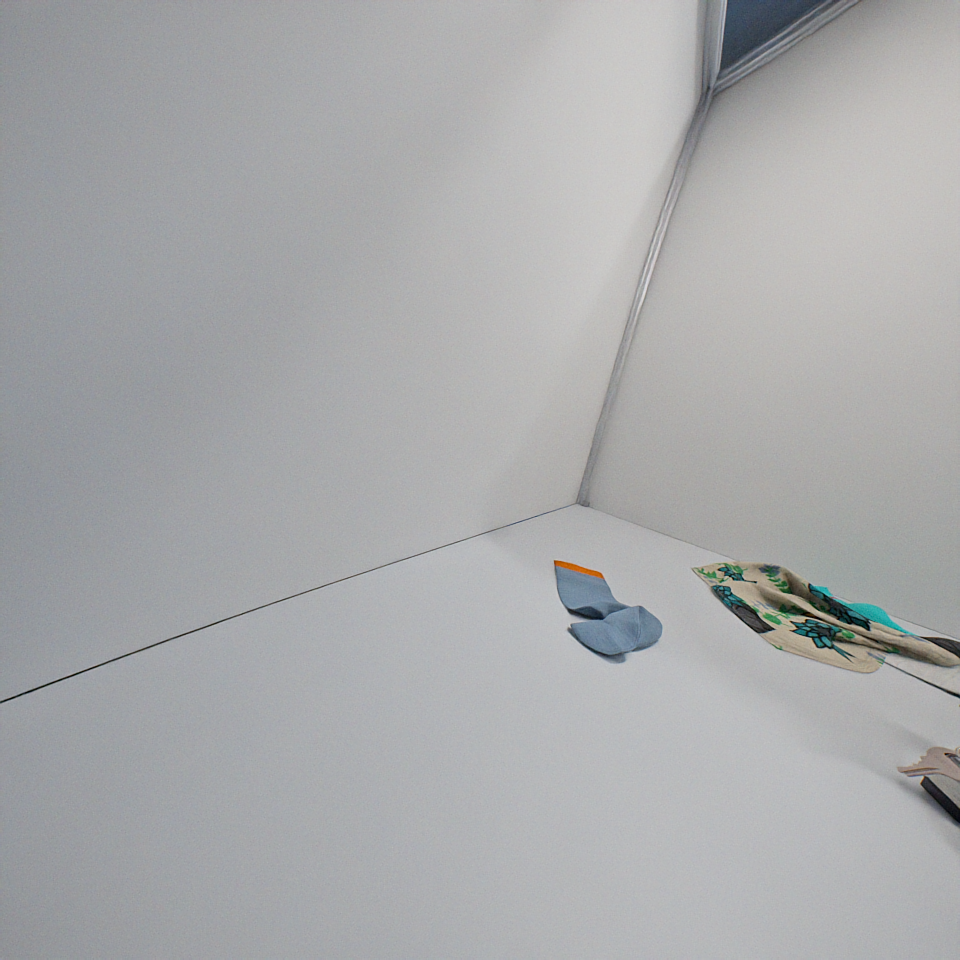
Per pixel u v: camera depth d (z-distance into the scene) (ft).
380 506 1.169
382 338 0.978
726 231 2.230
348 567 1.140
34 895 0.477
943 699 1.241
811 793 0.766
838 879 0.643
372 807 0.555
